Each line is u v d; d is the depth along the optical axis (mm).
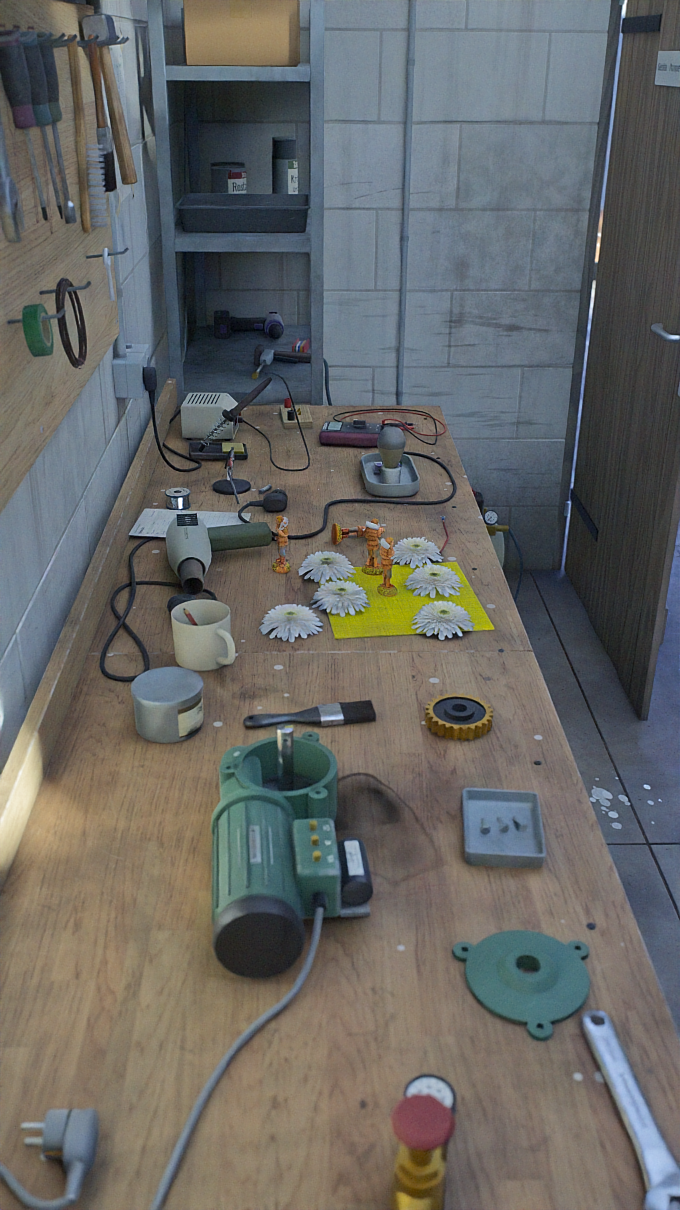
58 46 1563
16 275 1381
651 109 2974
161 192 2642
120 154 1874
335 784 1273
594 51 3277
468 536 2073
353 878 1124
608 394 3411
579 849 1261
